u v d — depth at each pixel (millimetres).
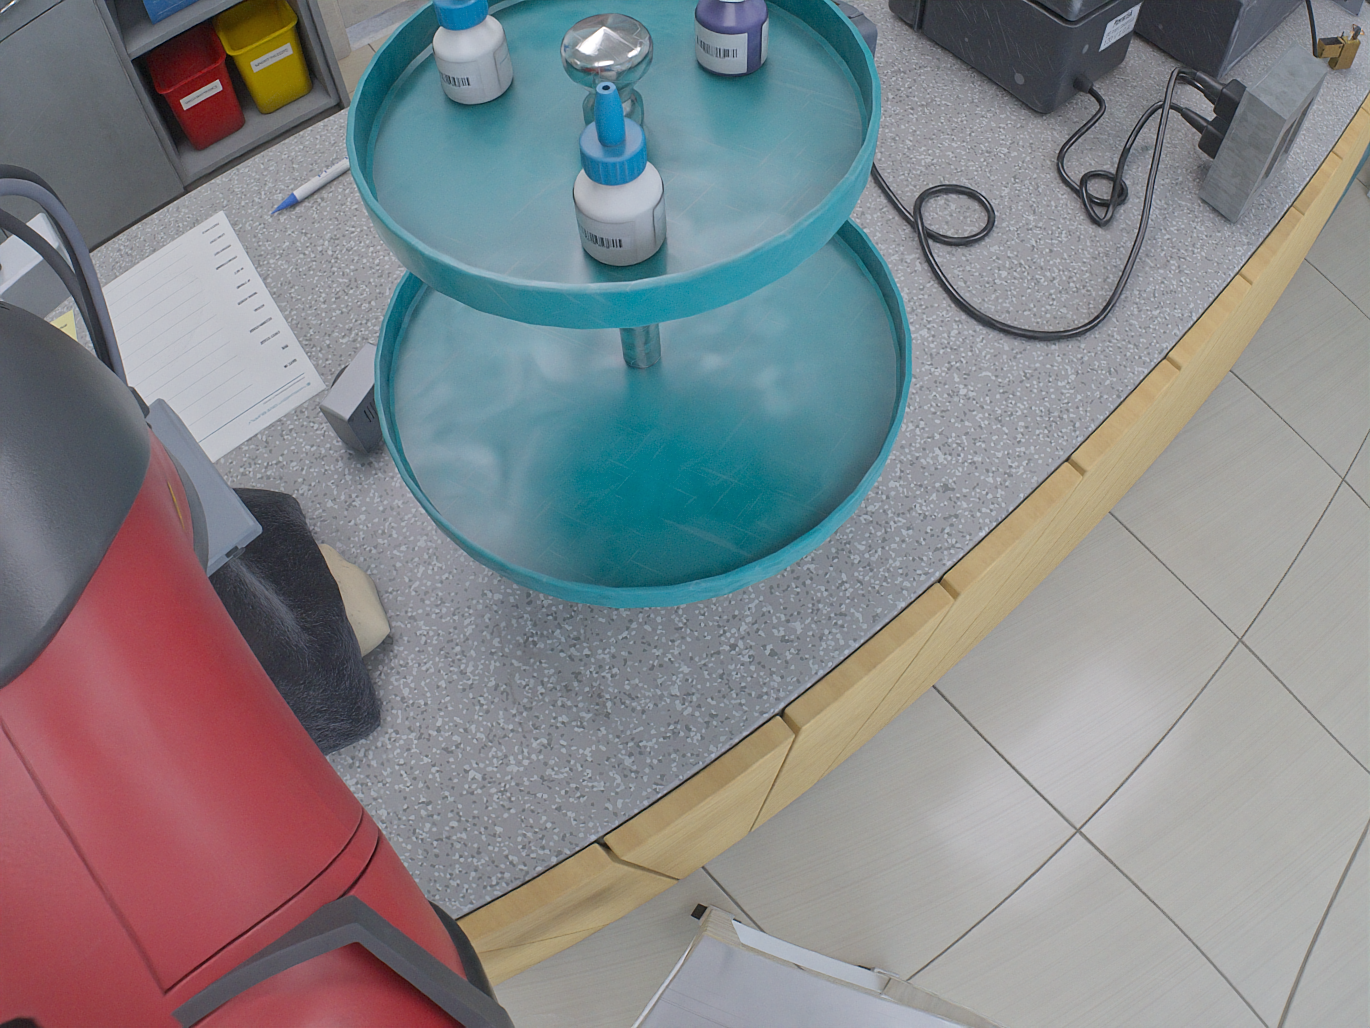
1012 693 1289
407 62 352
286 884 112
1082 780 1177
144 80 1771
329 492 527
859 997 384
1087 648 1326
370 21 2448
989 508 516
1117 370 574
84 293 237
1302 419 1573
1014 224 659
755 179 311
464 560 500
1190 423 1590
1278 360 1669
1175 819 1100
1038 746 1225
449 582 491
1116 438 543
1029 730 1245
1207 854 1044
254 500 469
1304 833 1035
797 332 456
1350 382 1619
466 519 393
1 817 92
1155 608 1358
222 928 100
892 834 1153
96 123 1574
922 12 792
